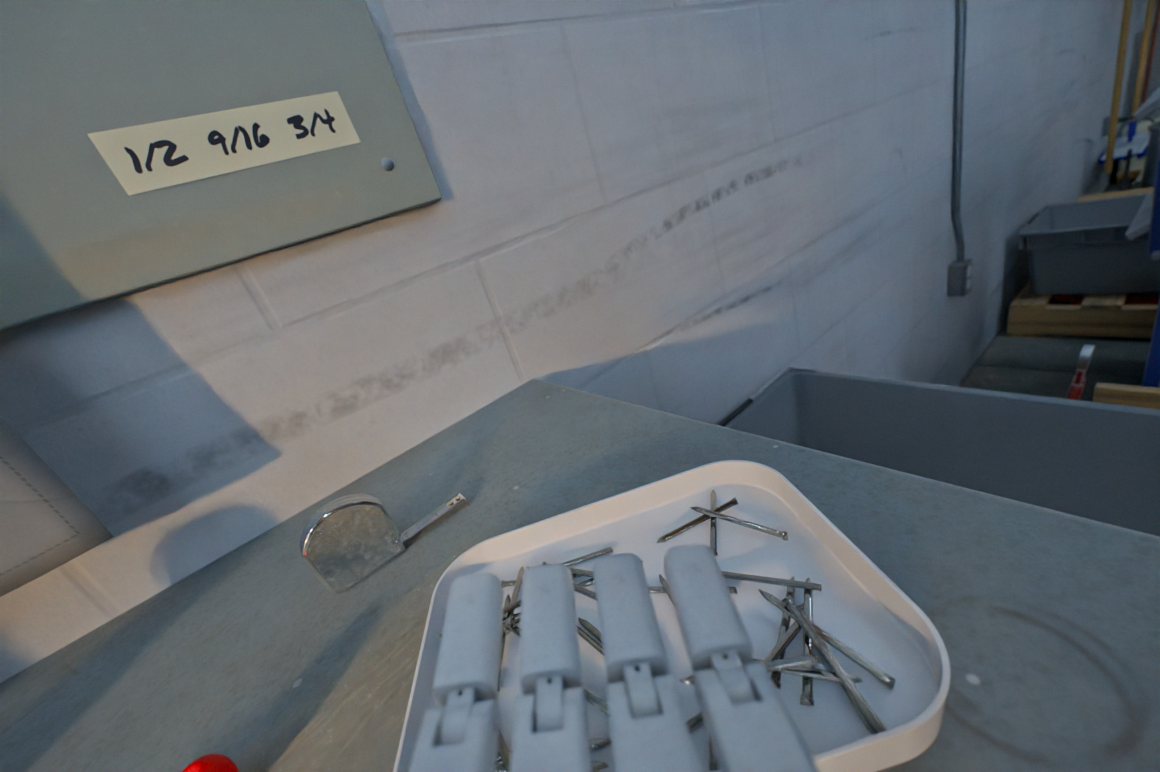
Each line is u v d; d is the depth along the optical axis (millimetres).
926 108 1114
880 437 697
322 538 277
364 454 446
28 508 261
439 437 473
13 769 243
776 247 817
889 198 1064
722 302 747
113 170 306
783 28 737
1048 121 1838
